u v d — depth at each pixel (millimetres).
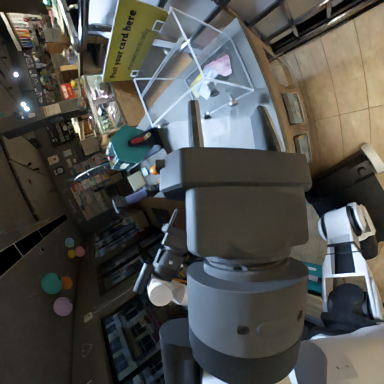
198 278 79
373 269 679
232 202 77
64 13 259
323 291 354
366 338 67
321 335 227
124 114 1804
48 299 1587
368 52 325
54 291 1383
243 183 78
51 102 5002
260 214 77
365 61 352
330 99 571
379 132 448
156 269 381
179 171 79
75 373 946
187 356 73
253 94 288
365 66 363
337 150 678
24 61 3794
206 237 74
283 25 383
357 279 803
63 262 2938
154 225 4851
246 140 373
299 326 52
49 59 3319
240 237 74
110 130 1715
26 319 993
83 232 6672
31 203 2648
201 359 63
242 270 72
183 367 73
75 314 1893
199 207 77
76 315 1867
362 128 508
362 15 263
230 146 424
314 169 862
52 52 1073
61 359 1027
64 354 1121
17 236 1640
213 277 79
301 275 61
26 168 3003
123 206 508
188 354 73
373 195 507
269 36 444
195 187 79
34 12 1890
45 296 1564
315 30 382
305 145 404
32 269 1631
